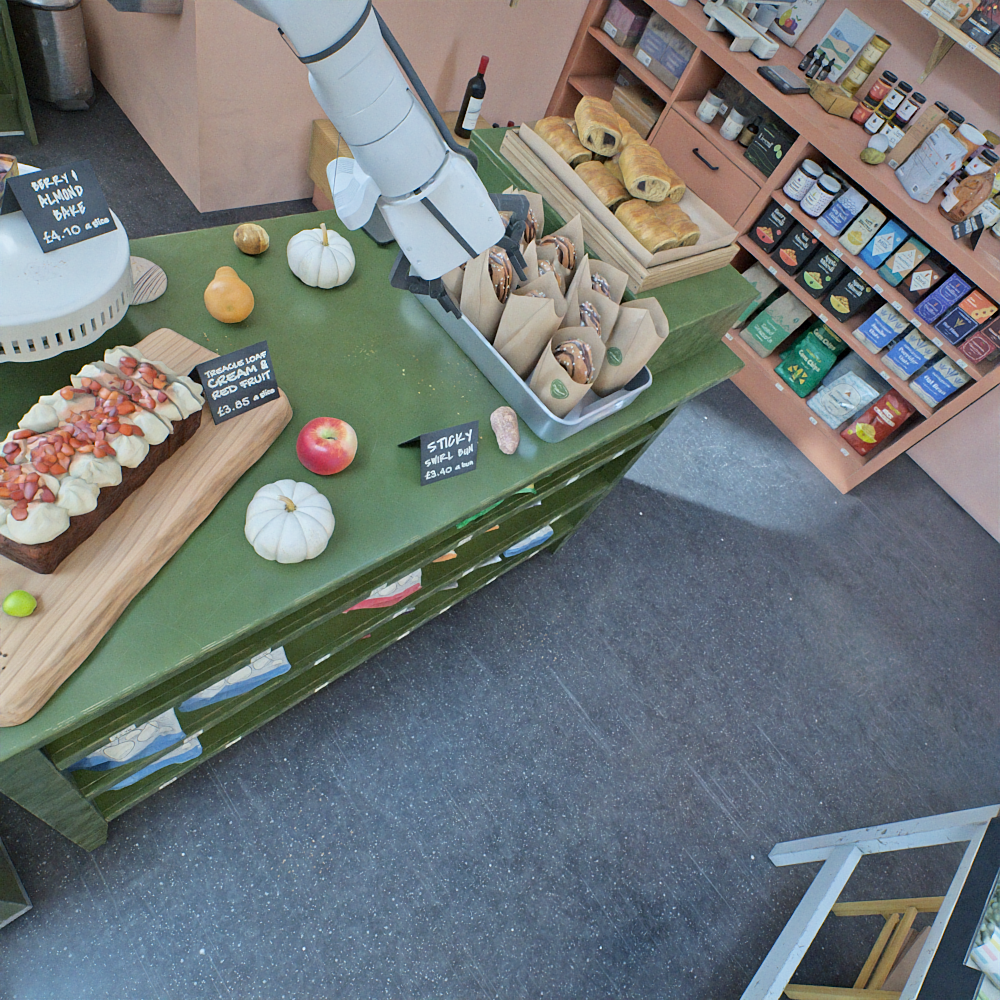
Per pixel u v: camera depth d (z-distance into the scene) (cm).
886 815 200.9
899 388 248.8
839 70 270.3
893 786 207.6
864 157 228.7
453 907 148.3
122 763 105.2
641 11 277.7
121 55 236.1
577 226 114.9
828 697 218.1
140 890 131.2
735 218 268.2
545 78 296.6
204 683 94.1
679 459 256.9
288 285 109.3
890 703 226.0
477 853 156.0
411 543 91.3
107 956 124.3
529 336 104.2
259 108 222.9
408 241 64.1
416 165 56.9
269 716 138.2
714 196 270.9
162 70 217.5
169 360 88.8
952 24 227.7
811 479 278.8
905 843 145.3
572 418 115.1
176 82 213.7
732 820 182.8
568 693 186.6
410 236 63.7
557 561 210.3
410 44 240.0
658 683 198.6
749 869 176.8
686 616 216.1
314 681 145.2
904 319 243.7
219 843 139.8
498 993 142.4
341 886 143.1
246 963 130.7
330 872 143.8
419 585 140.1
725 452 268.9
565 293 119.5
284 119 231.9
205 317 99.8
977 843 126.0
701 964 159.7
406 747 163.5
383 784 157.1
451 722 170.8
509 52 271.9
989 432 285.5
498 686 180.6
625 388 124.1
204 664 95.2
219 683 112.2
